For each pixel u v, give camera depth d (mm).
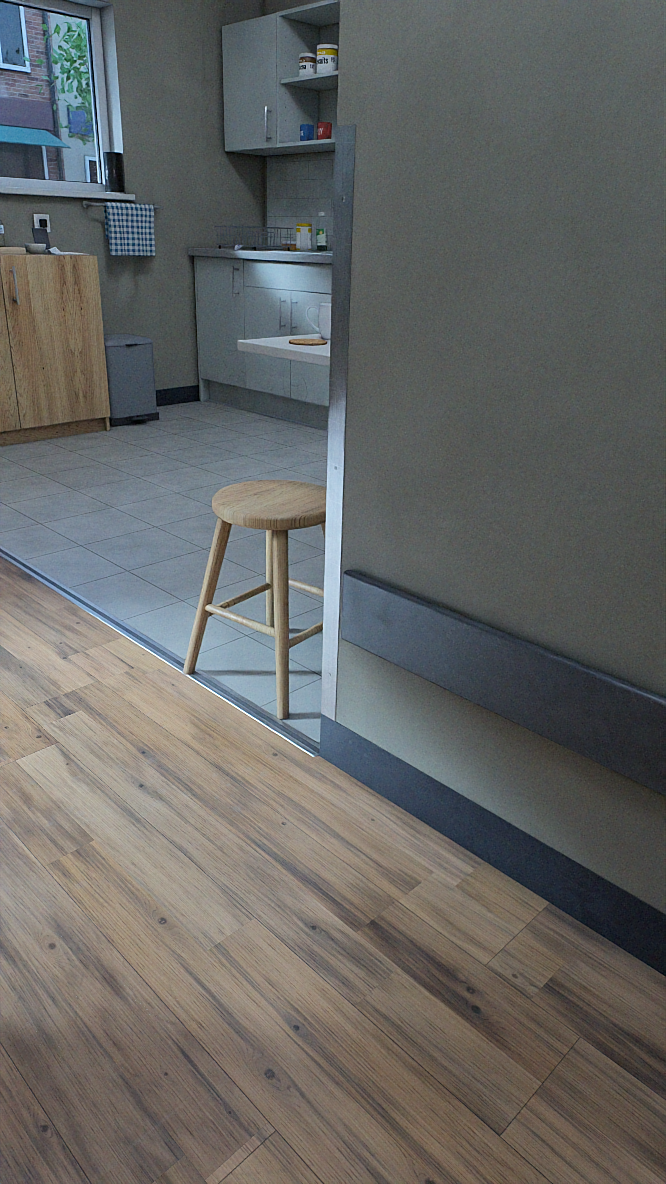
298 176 4806
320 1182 920
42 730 1734
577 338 1036
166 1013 1114
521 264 1064
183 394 5079
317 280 4137
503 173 1049
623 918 1223
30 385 3937
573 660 1165
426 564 1327
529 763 1281
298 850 1415
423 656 1363
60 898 1301
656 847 1152
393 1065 1052
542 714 1214
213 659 2041
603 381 1026
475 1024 1110
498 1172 935
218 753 1673
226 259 4601
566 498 1108
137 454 3894
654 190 922
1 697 1852
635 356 988
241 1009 1123
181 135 4551
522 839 1330
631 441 1020
